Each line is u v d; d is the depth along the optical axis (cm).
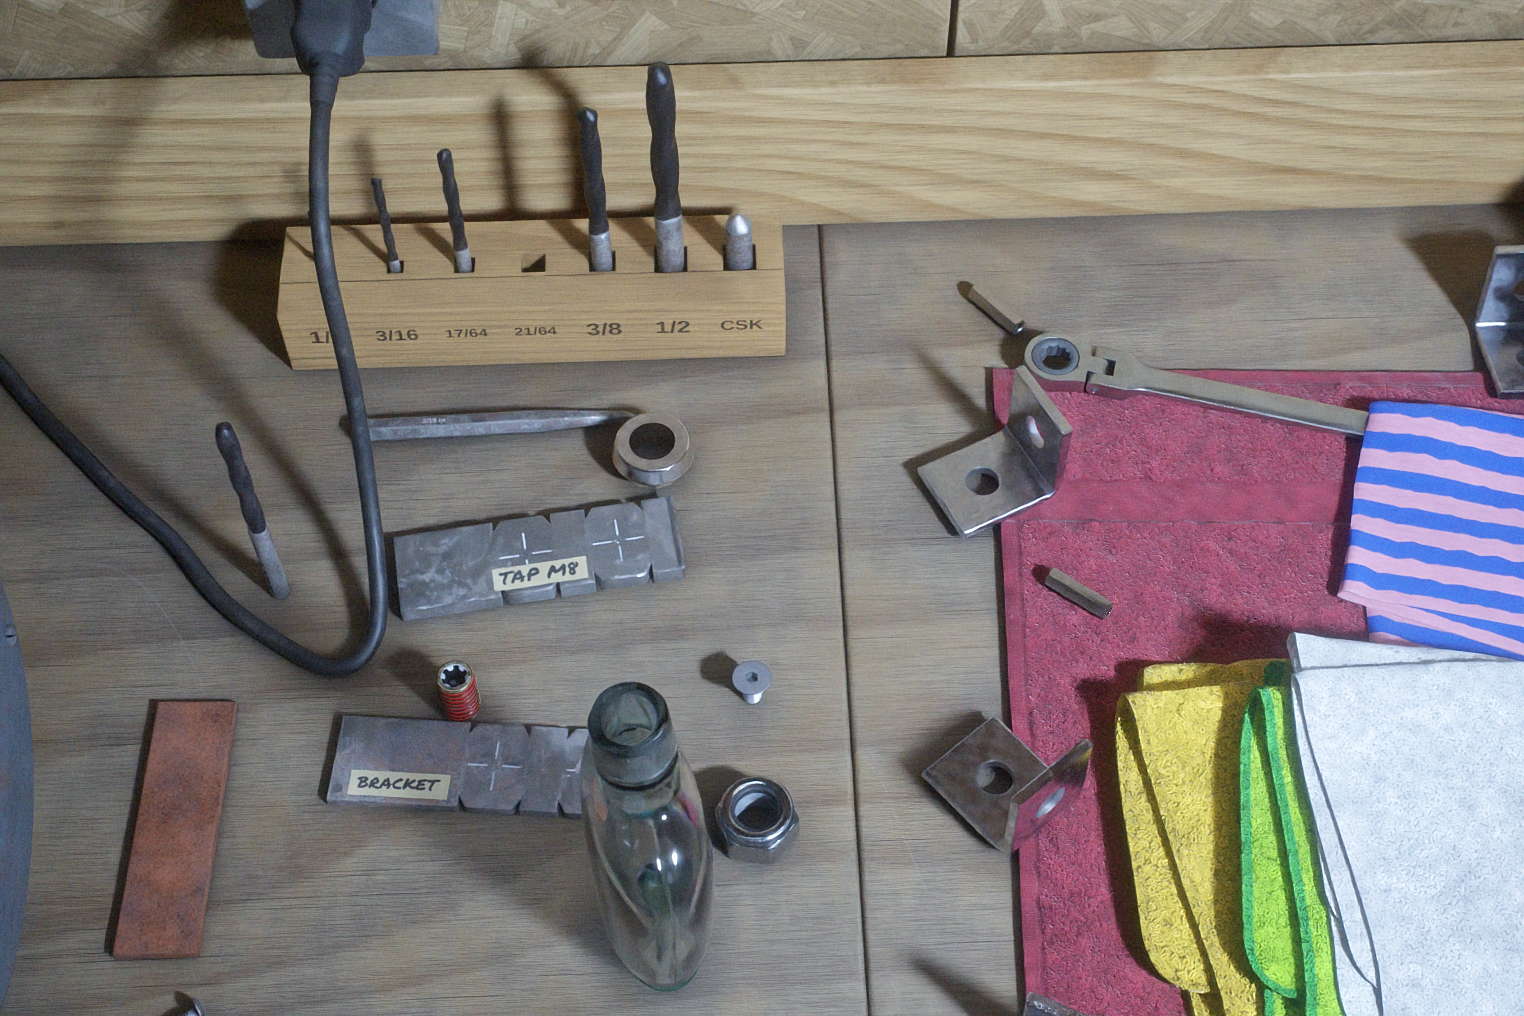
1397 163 104.0
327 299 85.3
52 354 101.2
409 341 99.3
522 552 94.3
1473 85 99.9
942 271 104.2
